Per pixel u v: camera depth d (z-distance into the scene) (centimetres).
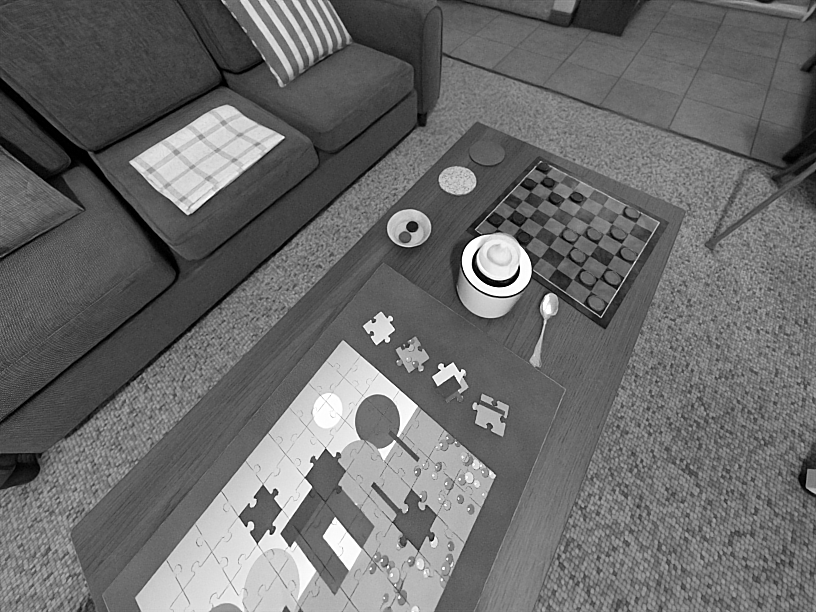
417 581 42.3
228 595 42.8
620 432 85.2
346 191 142.1
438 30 123.8
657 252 68.5
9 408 69.5
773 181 129.3
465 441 50.9
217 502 48.5
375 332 61.7
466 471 48.6
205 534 46.5
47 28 84.6
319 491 48.6
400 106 132.5
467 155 89.6
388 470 49.3
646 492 77.9
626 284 64.6
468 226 75.7
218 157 96.4
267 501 48.3
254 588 43.0
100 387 85.9
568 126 157.0
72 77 90.7
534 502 46.8
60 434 83.5
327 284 69.4
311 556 44.4
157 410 95.9
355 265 71.7
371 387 56.2
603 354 57.6
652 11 219.2
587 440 50.6
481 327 61.9
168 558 45.2
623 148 145.7
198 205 86.3
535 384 54.9
